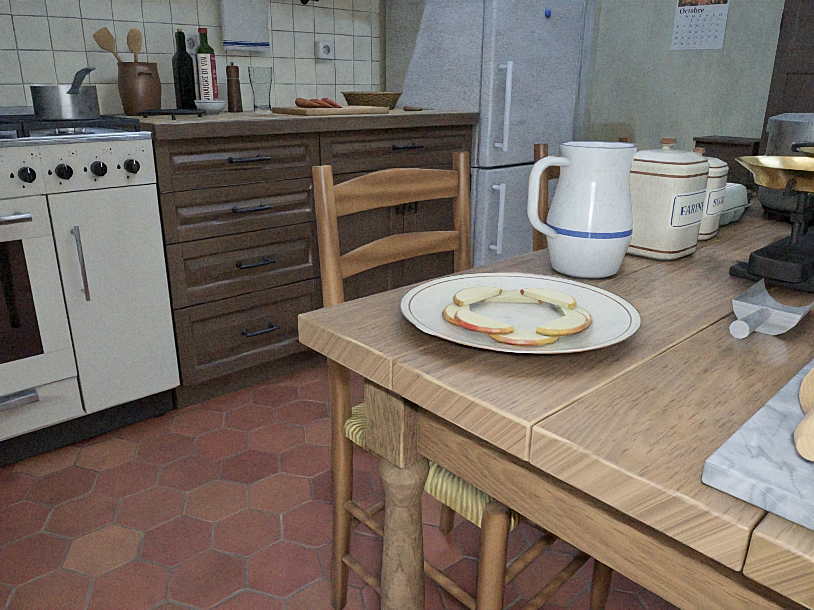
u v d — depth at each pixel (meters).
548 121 2.745
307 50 2.599
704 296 0.766
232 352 2.047
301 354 2.311
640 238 0.934
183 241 1.832
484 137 2.526
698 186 0.909
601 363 0.578
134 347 1.795
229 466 1.730
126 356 1.786
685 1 3.516
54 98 1.579
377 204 1.093
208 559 1.388
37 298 1.582
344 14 2.673
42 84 1.989
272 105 2.556
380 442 0.726
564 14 2.635
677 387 0.532
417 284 0.801
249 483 1.657
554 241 0.835
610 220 0.794
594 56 3.986
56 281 1.603
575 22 2.699
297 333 2.207
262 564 1.376
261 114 2.187
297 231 2.092
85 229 1.625
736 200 1.154
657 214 0.907
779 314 0.638
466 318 0.626
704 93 3.561
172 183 1.766
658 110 3.780
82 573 1.339
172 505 1.565
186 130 1.723
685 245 0.929
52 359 1.644
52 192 1.550
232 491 1.624
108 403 1.784
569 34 2.692
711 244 1.024
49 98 1.578
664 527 0.404
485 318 0.627
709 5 3.427
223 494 1.611
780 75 2.870
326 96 2.718
